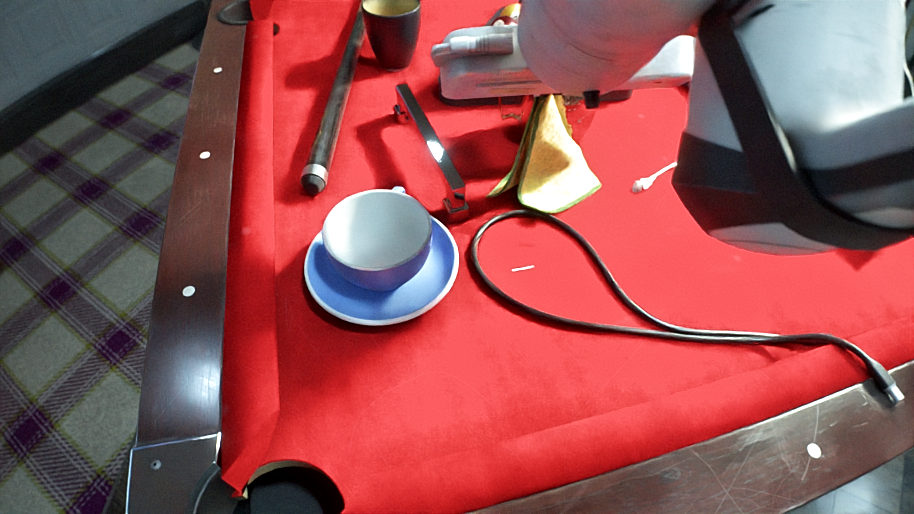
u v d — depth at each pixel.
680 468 0.340
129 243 1.478
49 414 1.115
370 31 0.679
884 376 0.374
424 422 0.396
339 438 0.385
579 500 0.325
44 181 1.654
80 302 1.331
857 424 0.359
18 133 1.785
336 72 0.690
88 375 1.190
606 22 0.200
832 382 0.383
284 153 0.605
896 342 0.408
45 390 1.154
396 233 0.492
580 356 0.438
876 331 0.417
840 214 0.163
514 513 0.319
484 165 0.601
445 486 0.329
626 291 0.485
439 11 0.871
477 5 0.892
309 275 0.457
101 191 1.624
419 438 0.387
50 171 1.689
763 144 0.178
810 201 0.166
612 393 0.416
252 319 0.407
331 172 0.585
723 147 0.200
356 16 0.809
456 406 0.405
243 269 0.440
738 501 0.324
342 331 0.447
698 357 0.440
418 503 0.321
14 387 1.151
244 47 0.700
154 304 0.413
